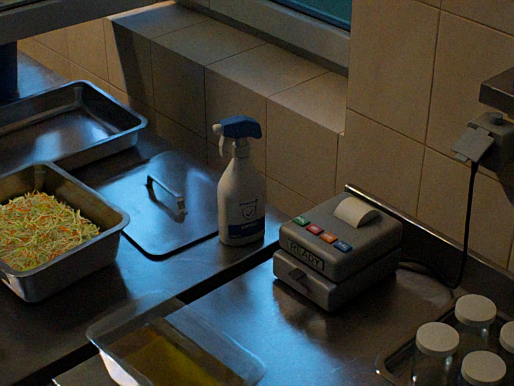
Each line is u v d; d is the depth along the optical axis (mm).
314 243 1488
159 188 1864
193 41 2117
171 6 2316
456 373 1376
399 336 1457
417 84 1521
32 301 1540
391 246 1540
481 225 1531
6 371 1413
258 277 1592
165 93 2171
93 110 2154
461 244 1540
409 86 1537
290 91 1889
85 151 1910
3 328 1502
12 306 1552
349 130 1704
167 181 1888
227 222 1671
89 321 1520
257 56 2042
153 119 2265
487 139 1359
